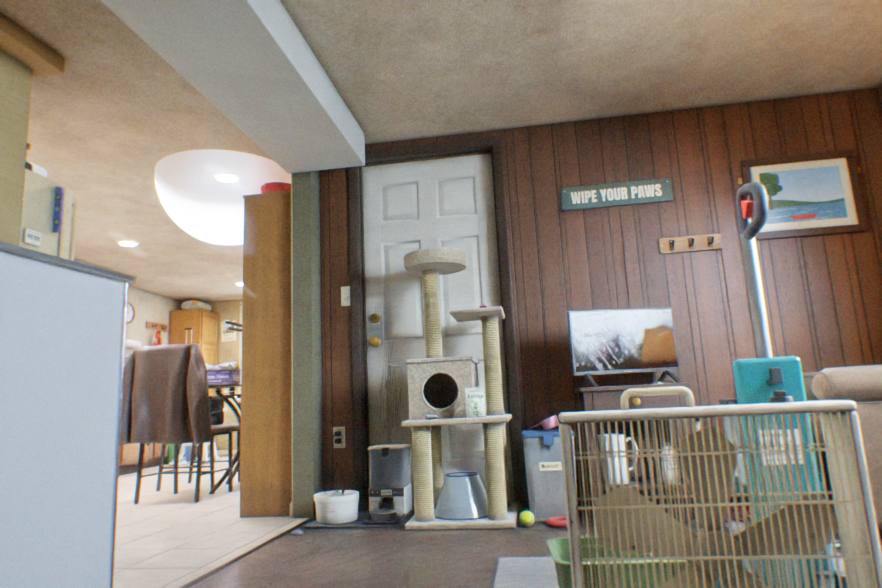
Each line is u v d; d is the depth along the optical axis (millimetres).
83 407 1219
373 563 2157
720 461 1095
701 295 3176
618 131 3400
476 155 3586
